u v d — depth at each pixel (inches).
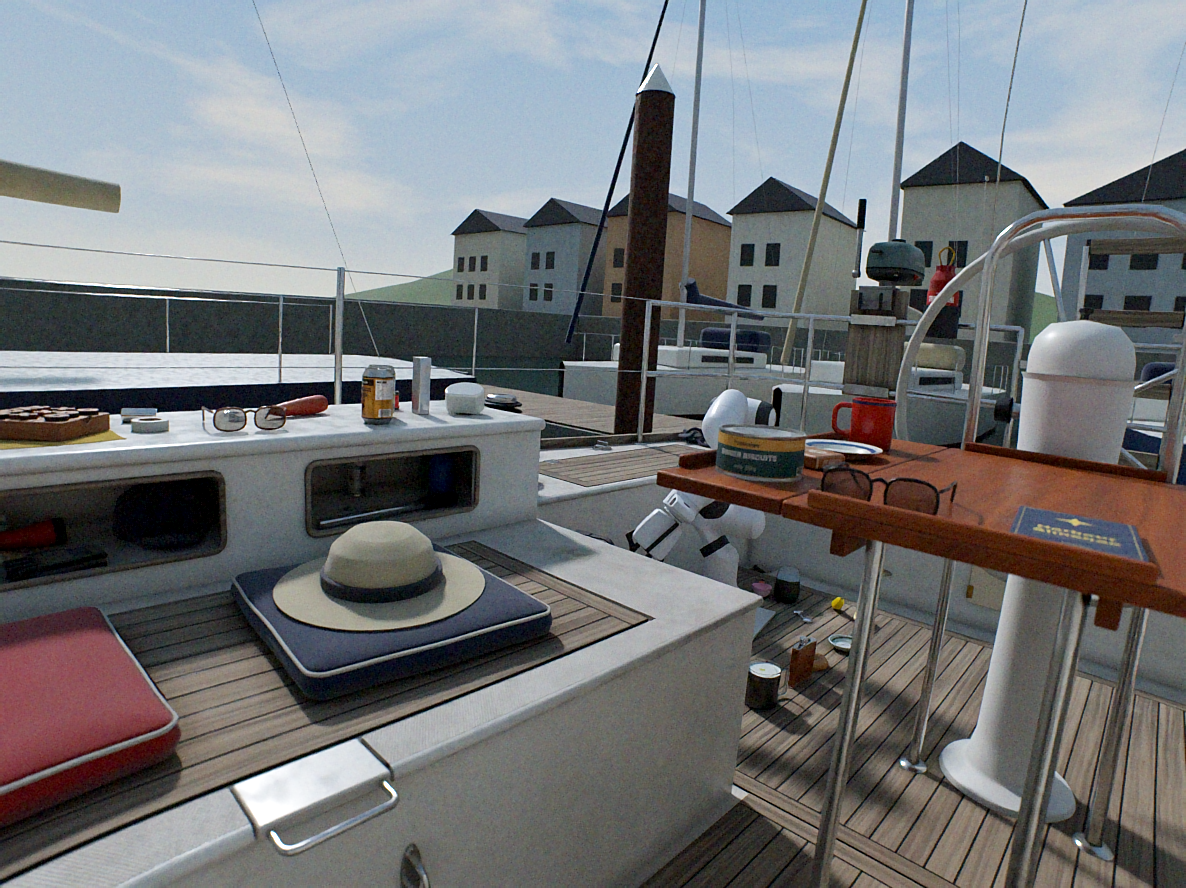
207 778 24.95
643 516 88.32
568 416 362.41
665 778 43.78
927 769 54.93
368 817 24.38
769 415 80.15
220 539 43.96
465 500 65.49
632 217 260.01
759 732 60.16
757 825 47.64
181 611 39.12
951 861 44.41
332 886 25.84
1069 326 47.16
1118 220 51.90
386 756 27.61
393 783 27.48
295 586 38.92
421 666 34.32
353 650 32.70
